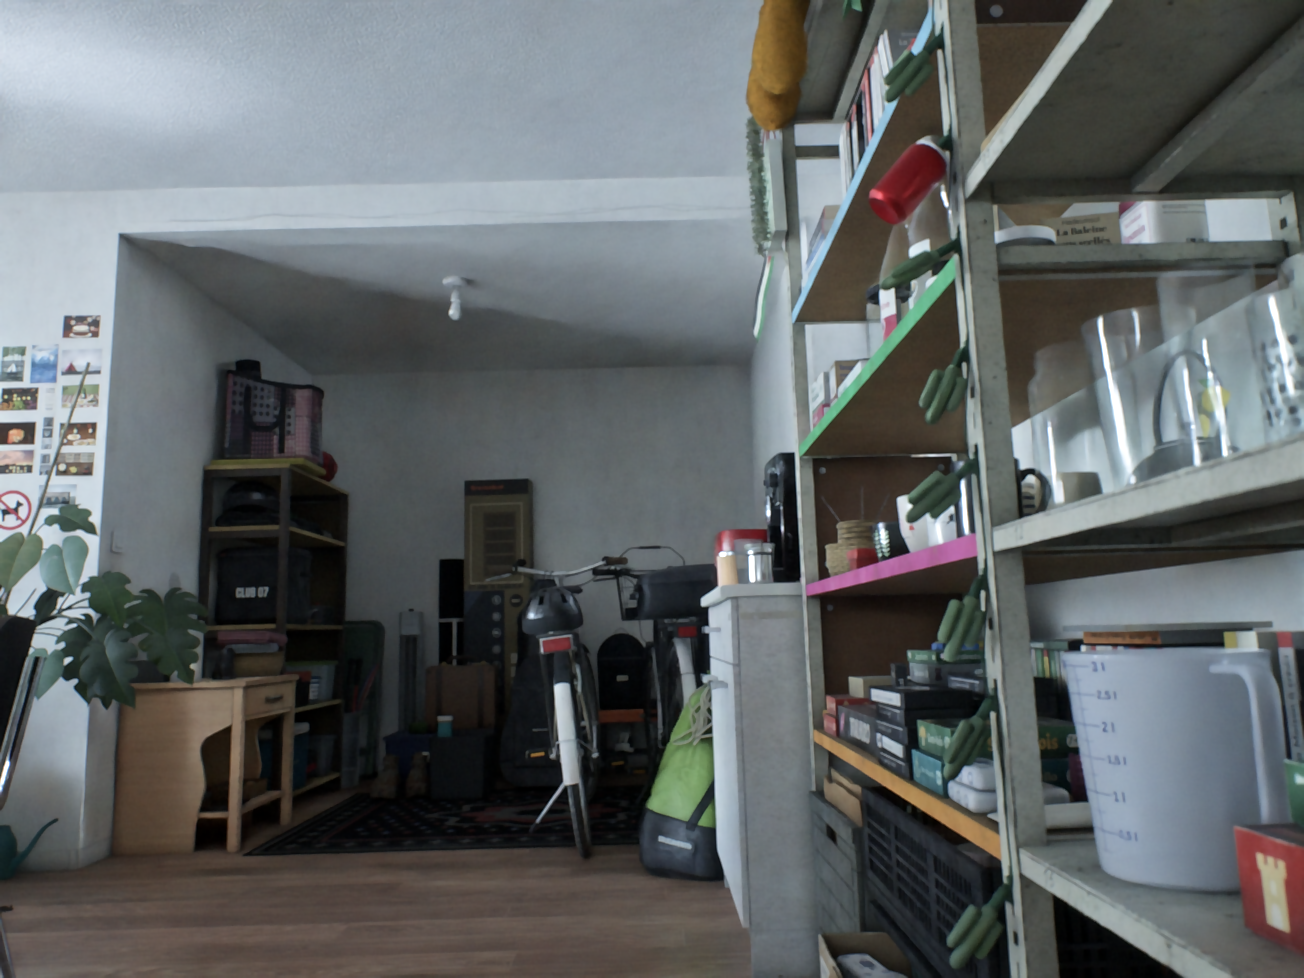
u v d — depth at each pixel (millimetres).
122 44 2877
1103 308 1255
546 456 5892
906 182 1091
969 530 1161
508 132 3438
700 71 3097
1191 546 1072
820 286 2080
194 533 4355
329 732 5138
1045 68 865
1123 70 874
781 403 4637
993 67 1280
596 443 5907
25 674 1895
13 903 2967
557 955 2343
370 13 2766
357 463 5877
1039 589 2375
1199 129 950
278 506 4549
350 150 3534
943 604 2260
